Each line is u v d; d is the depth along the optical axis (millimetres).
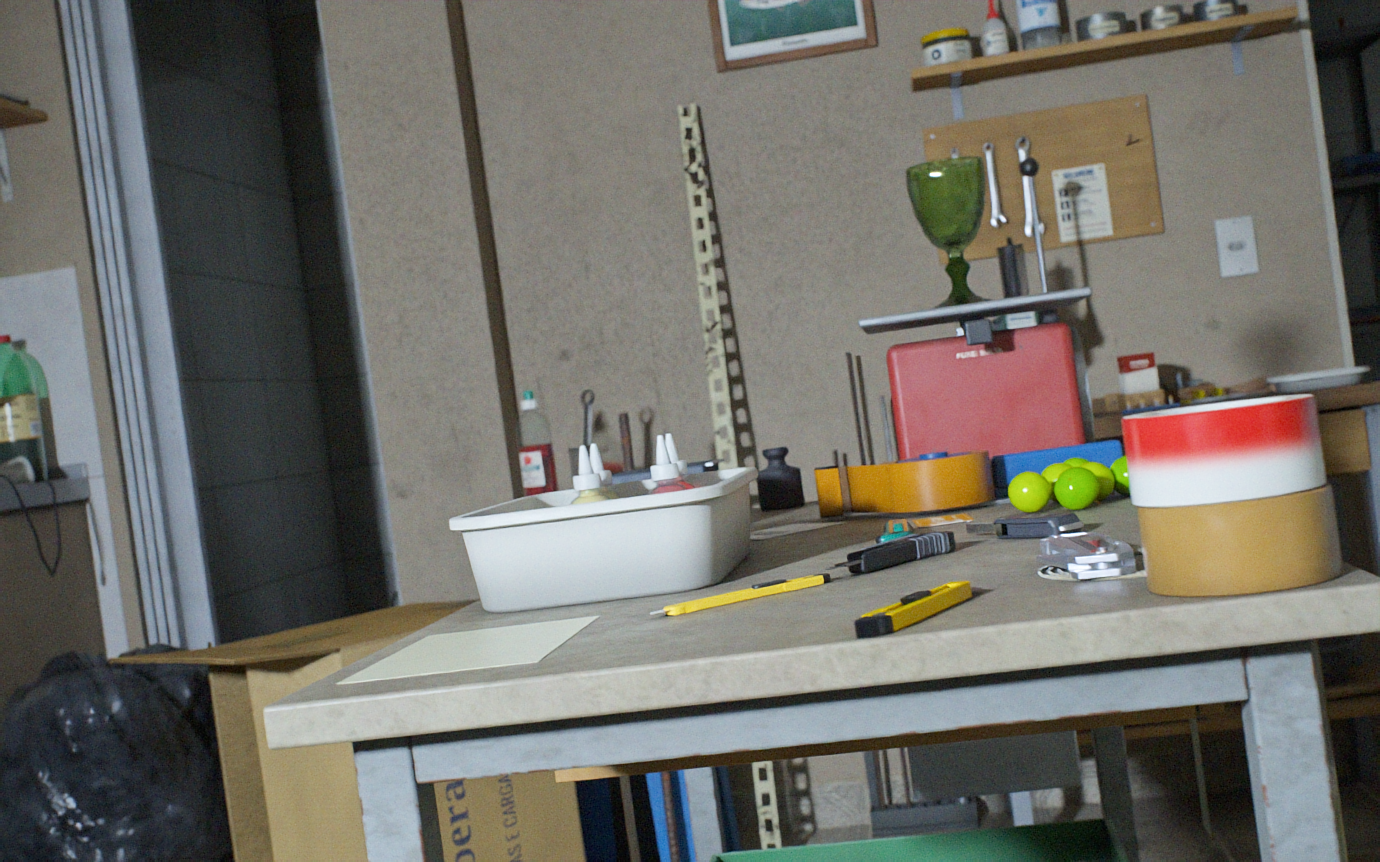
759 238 3466
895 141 3418
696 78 3475
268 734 895
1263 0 3301
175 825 2844
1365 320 4536
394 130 3452
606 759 903
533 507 1446
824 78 3435
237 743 2776
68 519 3492
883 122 3420
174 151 4475
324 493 5242
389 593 5310
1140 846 3054
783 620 962
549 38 3518
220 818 2919
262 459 4789
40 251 3578
